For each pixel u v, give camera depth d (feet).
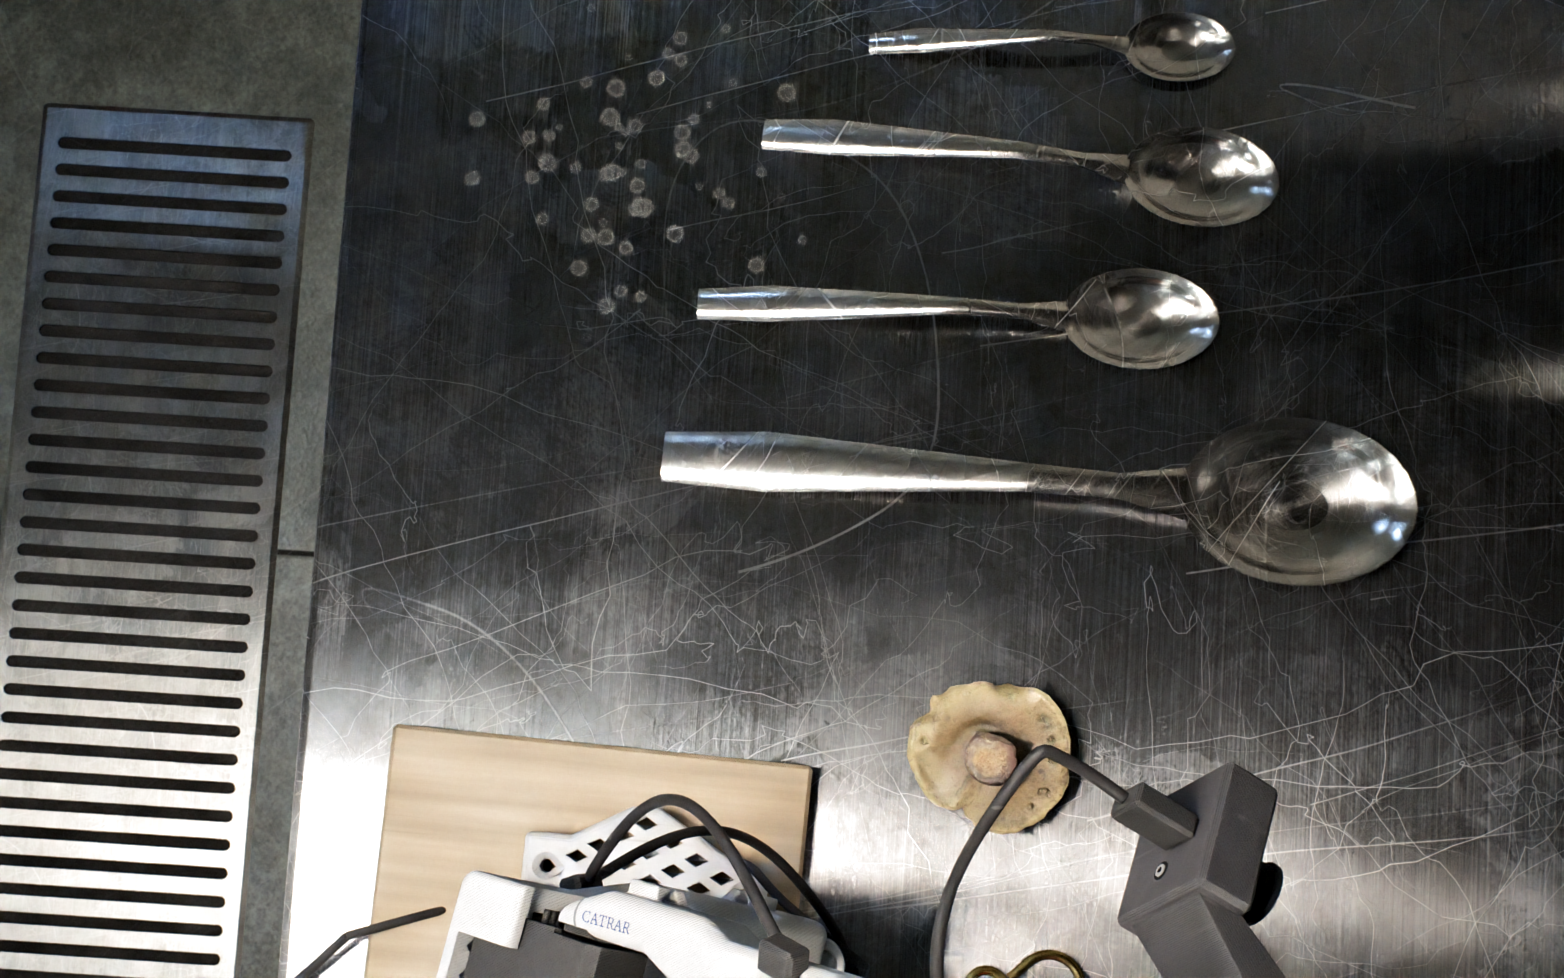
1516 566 2.995
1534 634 2.985
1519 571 2.995
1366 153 3.059
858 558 3.002
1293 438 2.995
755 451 2.992
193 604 5.826
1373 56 3.074
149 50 6.001
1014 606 2.993
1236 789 1.959
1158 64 3.068
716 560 3.003
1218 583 2.995
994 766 2.852
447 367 3.034
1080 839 2.959
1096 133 3.064
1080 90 3.071
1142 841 2.030
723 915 2.391
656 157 3.064
